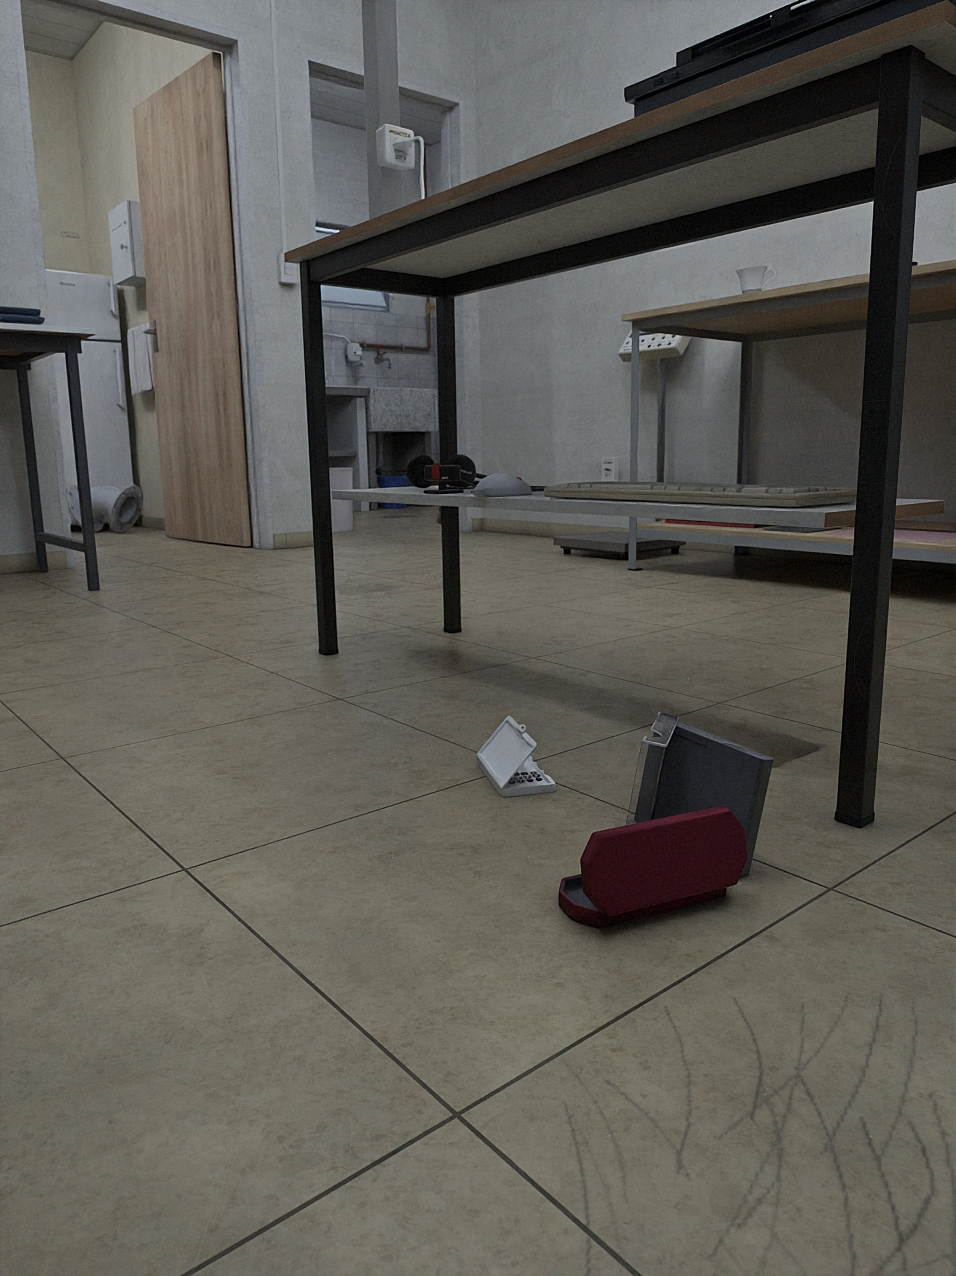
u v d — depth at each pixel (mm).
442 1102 572
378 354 6944
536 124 4035
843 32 953
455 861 912
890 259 864
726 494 1117
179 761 1226
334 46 3824
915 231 2836
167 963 735
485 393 4559
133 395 5265
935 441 2879
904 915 790
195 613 2384
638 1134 542
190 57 4106
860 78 866
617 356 3857
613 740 1284
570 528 4208
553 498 1358
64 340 2673
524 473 4414
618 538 3495
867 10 933
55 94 5309
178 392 4294
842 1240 465
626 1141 537
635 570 3064
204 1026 653
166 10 3374
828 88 892
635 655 1810
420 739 1303
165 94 3980
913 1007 659
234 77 3623
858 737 959
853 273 3010
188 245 4020
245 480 4008
